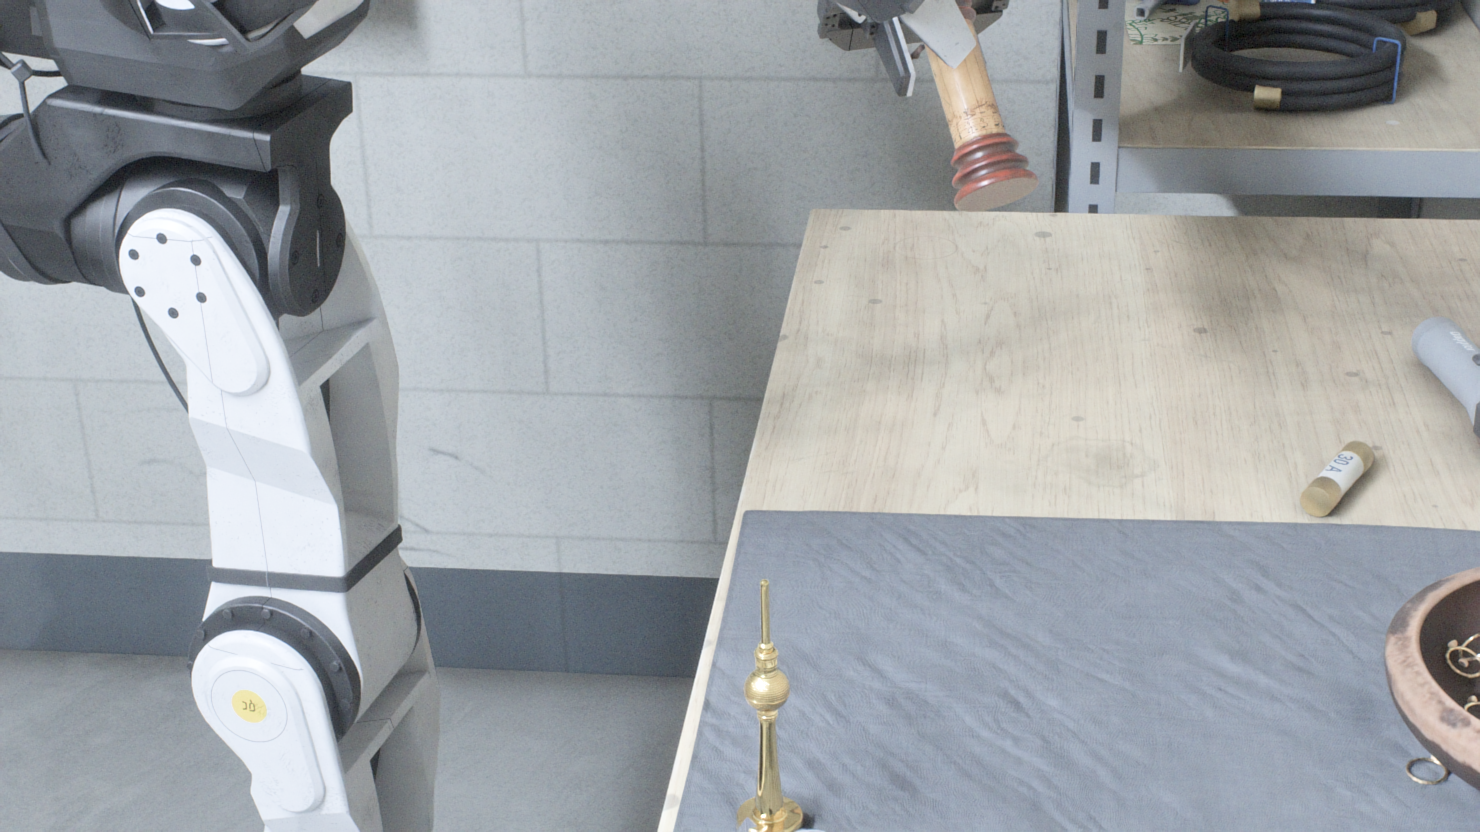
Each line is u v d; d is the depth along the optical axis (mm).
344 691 1697
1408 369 1550
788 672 1211
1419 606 1155
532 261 2639
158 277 1556
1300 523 1349
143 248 1549
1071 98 1992
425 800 1864
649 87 2527
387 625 1748
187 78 1472
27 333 2762
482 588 2847
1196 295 1680
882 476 1422
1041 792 1105
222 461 1647
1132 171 1861
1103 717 1163
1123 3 1798
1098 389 1533
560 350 2686
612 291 2643
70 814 2633
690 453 2727
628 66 2519
